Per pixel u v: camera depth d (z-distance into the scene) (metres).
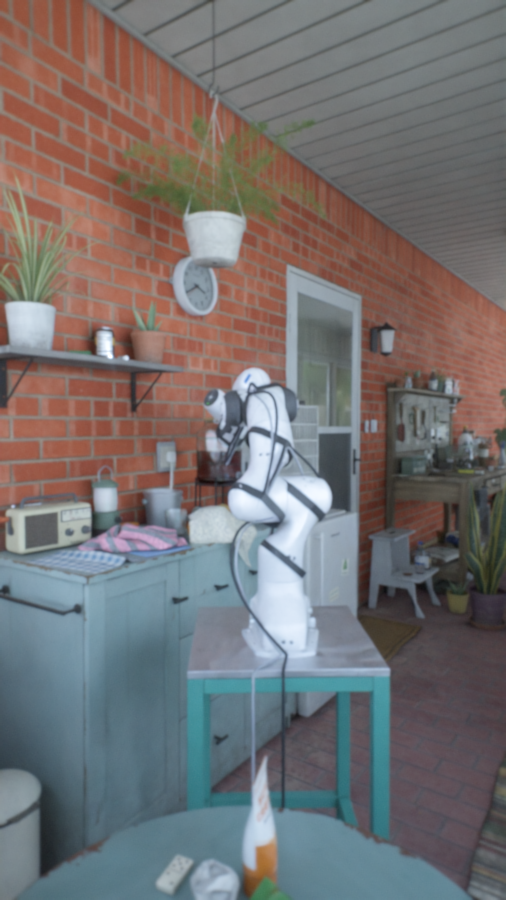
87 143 2.056
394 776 2.128
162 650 1.789
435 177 3.469
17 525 1.747
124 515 2.241
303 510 1.401
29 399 1.892
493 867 1.696
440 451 5.307
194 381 2.555
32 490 1.910
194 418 2.564
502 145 3.101
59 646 1.611
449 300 5.548
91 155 2.075
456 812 1.937
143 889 0.699
